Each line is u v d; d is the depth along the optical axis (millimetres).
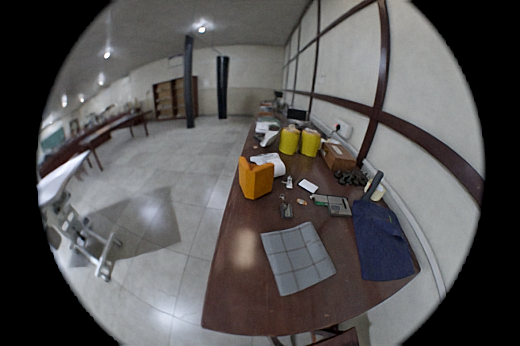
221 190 1666
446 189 131
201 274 800
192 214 1304
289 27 2003
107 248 539
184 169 1970
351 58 621
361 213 386
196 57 3671
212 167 2073
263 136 881
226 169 2055
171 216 1227
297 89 2263
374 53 390
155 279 632
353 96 715
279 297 194
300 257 272
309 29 1247
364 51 464
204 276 792
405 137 344
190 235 1092
